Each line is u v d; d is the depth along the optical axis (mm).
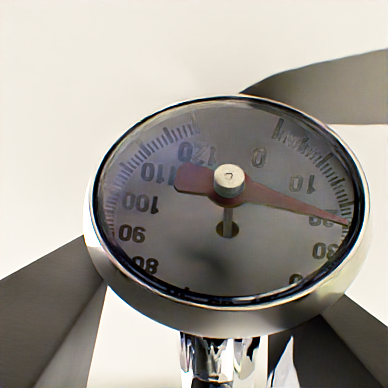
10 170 119
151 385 147
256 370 141
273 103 103
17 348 73
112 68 105
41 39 104
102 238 93
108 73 106
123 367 145
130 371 146
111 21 101
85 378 102
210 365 109
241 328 88
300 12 97
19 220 125
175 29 100
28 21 102
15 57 106
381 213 115
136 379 147
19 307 81
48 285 88
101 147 114
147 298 89
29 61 106
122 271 90
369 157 109
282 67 102
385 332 95
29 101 110
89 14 101
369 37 98
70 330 79
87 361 99
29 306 82
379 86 102
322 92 104
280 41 100
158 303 89
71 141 114
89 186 96
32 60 106
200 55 102
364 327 95
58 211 123
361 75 101
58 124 112
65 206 122
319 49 100
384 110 104
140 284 89
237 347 107
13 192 121
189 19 99
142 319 136
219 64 103
